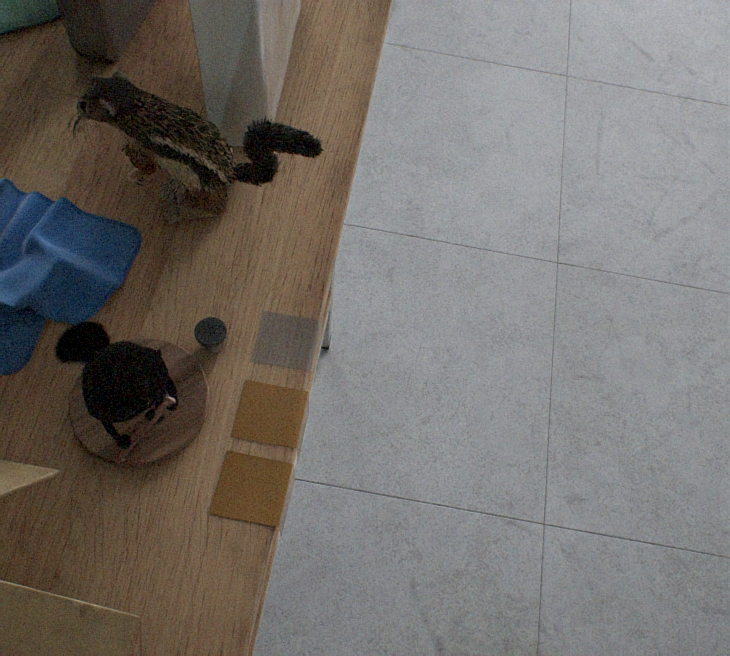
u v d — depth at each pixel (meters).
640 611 1.283
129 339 0.569
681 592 1.304
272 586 1.250
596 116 1.823
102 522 0.505
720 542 1.352
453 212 1.648
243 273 0.605
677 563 1.327
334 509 1.319
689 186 1.743
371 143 1.720
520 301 1.555
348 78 0.717
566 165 1.741
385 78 1.821
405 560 1.289
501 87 1.841
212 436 0.539
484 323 1.523
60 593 0.482
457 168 1.708
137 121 0.537
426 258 1.585
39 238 0.584
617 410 1.457
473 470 1.375
